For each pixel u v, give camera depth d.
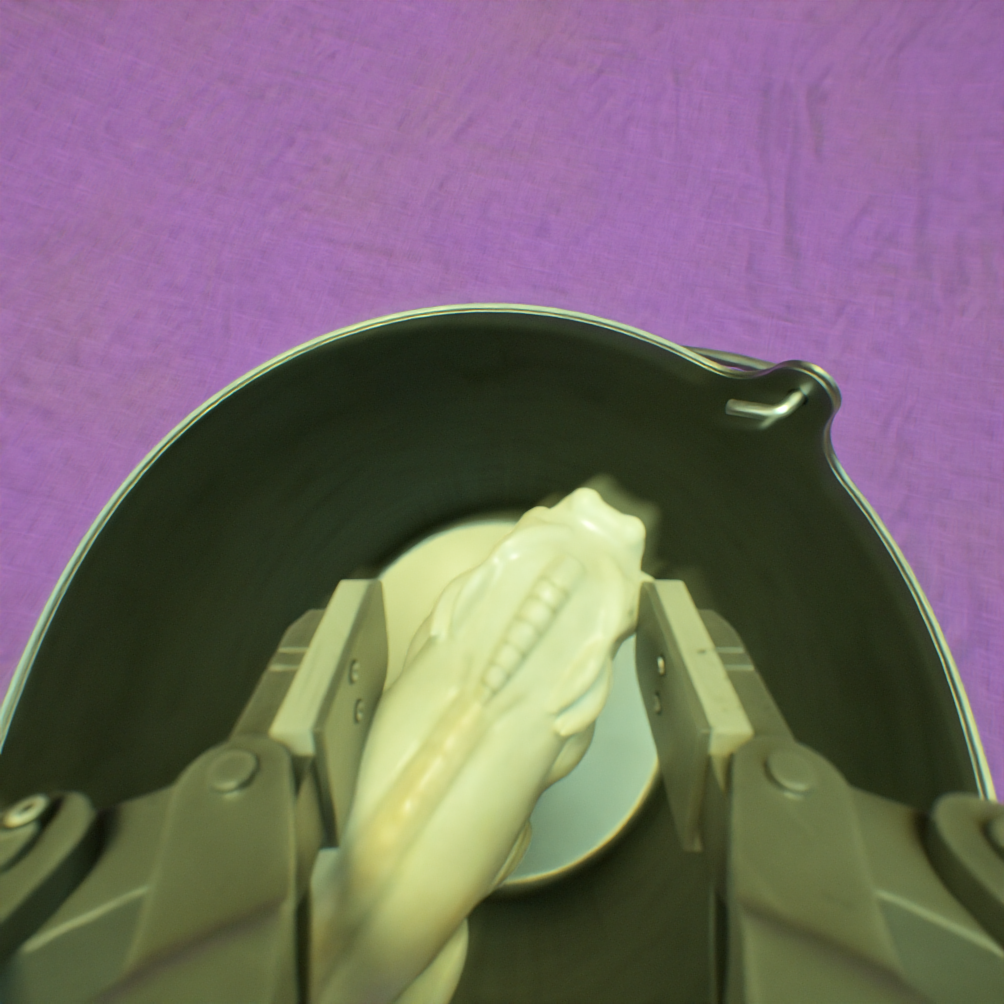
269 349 0.514
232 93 0.583
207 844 0.066
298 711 0.083
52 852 0.067
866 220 0.544
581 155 0.566
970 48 0.585
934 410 0.496
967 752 0.220
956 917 0.067
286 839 0.066
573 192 0.555
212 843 0.066
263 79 0.587
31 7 0.596
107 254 0.537
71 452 0.489
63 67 0.584
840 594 0.272
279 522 0.330
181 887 0.062
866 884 0.063
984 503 0.476
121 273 0.532
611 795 0.416
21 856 0.067
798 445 0.257
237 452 0.279
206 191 0.555
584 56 0.595
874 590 0.254
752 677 0.094
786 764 0.072
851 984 0.052
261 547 0.328
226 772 0.072
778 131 0.570
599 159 0.564
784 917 0.059
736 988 0.056
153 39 0.595
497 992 0.320
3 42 0.587
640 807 0.413
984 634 0.450
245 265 0.535
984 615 0.453
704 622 0.106
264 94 0.583
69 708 0.244
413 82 0.588
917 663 0.239
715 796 0.079
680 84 0.586
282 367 0.260
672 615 0.101
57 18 0.595
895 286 0.527
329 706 0.084
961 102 0.572
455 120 0.576
